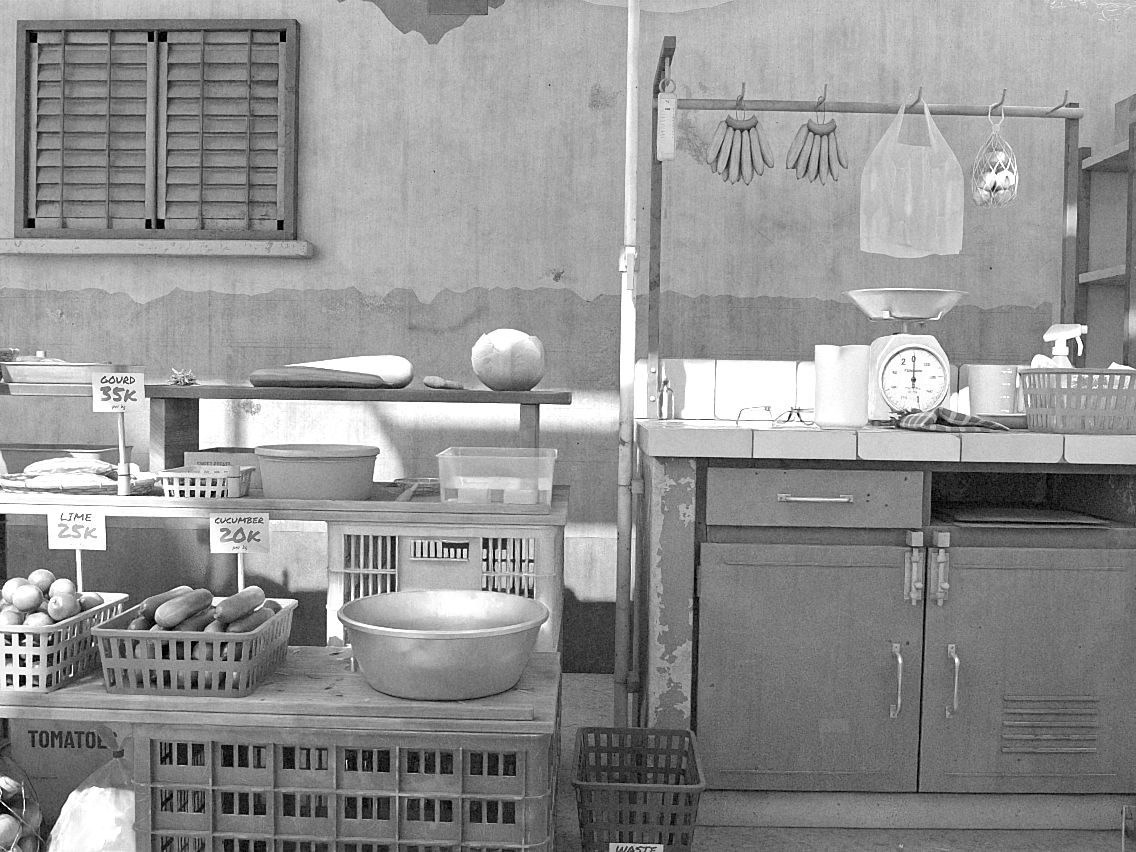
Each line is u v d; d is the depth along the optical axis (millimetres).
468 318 3312
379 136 3293
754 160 2537
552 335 3310
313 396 2294
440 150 3292
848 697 2142
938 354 2437
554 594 1978
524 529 1942
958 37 3256
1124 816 1873
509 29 3274
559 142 3286
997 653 2135
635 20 2370
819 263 3291
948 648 2134
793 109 2615
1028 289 3285
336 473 2053
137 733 1542
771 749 2149
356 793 1532
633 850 1741
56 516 1894
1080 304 3243
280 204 3282
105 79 3274
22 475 2178
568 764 2535
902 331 2507
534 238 3300
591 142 3285
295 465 2036
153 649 1650
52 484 1986
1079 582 2127
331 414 3330
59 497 1946
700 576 2137
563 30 3272
